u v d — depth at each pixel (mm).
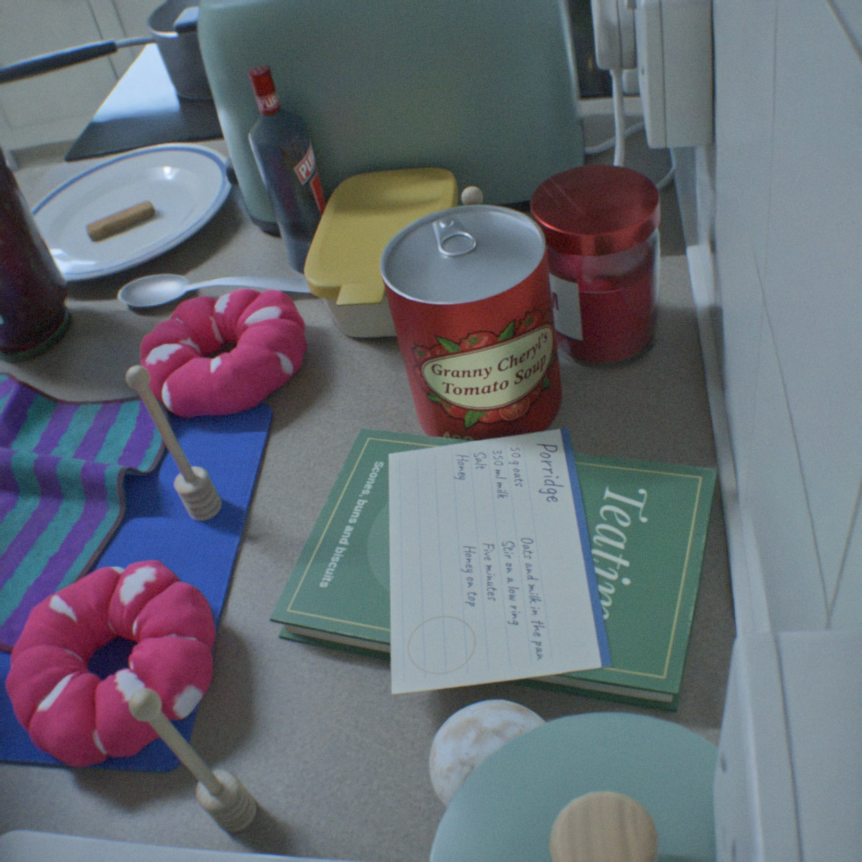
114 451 604
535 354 519
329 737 446
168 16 1000
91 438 616
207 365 597
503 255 505
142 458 595
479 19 604
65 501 576
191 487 535
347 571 491
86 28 2604
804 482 307
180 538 546
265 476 573
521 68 629
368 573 488
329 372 629
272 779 435
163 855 397
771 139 327
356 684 464
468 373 512
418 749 435
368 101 651
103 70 2700
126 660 492
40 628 469
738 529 482
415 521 506
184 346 621
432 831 406
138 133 940
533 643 443
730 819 220
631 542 473
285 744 447
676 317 610
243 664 483
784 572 352
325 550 503
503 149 670
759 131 352
